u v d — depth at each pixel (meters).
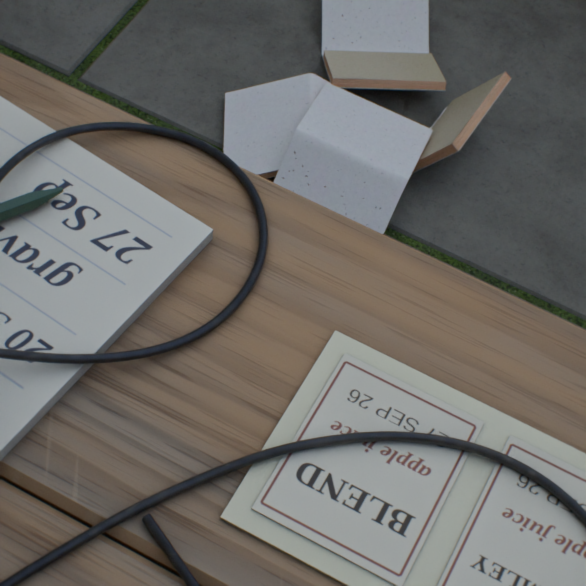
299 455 0.444
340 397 0.458
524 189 1.664
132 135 0.521
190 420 0.450
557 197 1.662
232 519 0.429
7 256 0.474
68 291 0.468
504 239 1.614
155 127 0.519
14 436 0.433
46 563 0.413
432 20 1.826
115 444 0.442
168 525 0.427
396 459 0.447
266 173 1.597
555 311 1.564
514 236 1.619
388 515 0.434
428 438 0.449
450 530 0.434
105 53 1.726
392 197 1.562
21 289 0.466
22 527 0.422
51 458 0.437
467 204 1.641
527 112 1.742
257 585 0.418
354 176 1.565
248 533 0.428
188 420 0.450
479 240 1.609
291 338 0.473
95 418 0.447
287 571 0.422
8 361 0.449
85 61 1.719
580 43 1.829
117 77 1.704
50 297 0.466
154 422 0.448
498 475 0.447
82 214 0.488
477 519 0.437
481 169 1.676
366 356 0.470
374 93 1.734
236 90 1.712
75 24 1.748
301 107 1.636
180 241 0.486
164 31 1.760
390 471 0.444
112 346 0.464
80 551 0.419
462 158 1.684
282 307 0.481
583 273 1.596
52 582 0.412
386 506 0.436
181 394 0.456
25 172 0.497
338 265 0.494
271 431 0.451
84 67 1.713
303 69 1.746
